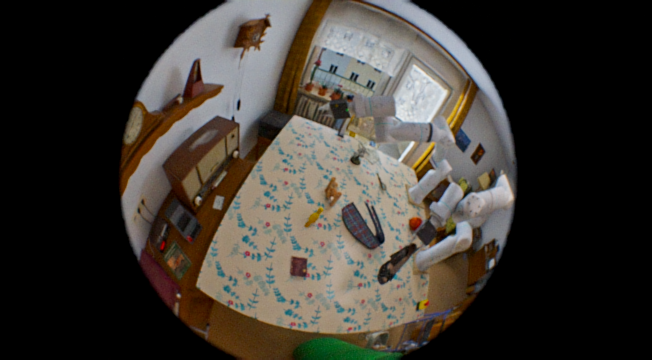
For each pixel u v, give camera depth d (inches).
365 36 53.71
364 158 50.41
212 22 10.23
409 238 35.03
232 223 24.96
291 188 34.28
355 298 22.18
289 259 24.51
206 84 24.91
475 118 55.37
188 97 19.84
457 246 19.63
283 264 23.57
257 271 21.20
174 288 10.92
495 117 32.78
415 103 71.91
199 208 27.78
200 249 23.35
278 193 32.43
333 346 23.56
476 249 82.19
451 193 19.86
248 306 16.17
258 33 25.51
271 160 37.50
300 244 26.99
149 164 16.61
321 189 36.71
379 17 36.57
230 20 14.71
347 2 32.90
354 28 48.52
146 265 7.80
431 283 59.78
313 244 27.74
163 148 20.88
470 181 89.56
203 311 19.72
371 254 29.49
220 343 14.60
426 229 21.11
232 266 20.02
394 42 49.64
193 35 8.99
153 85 8.34
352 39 54.33
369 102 24.04
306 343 29.22
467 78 36.92
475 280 47.23
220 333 20.06
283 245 25.86
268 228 26.98
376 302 22.00
